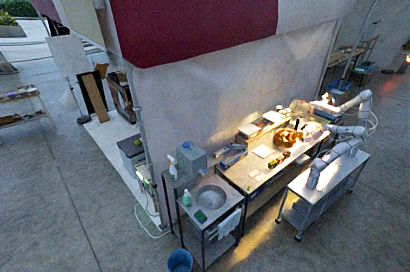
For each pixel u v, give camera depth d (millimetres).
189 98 1918
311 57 2978
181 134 2080
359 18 6231
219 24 1709
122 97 4075
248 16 1860
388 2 5804
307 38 2699
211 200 2001
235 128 2582
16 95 3840
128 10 1298
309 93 3428
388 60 6106
